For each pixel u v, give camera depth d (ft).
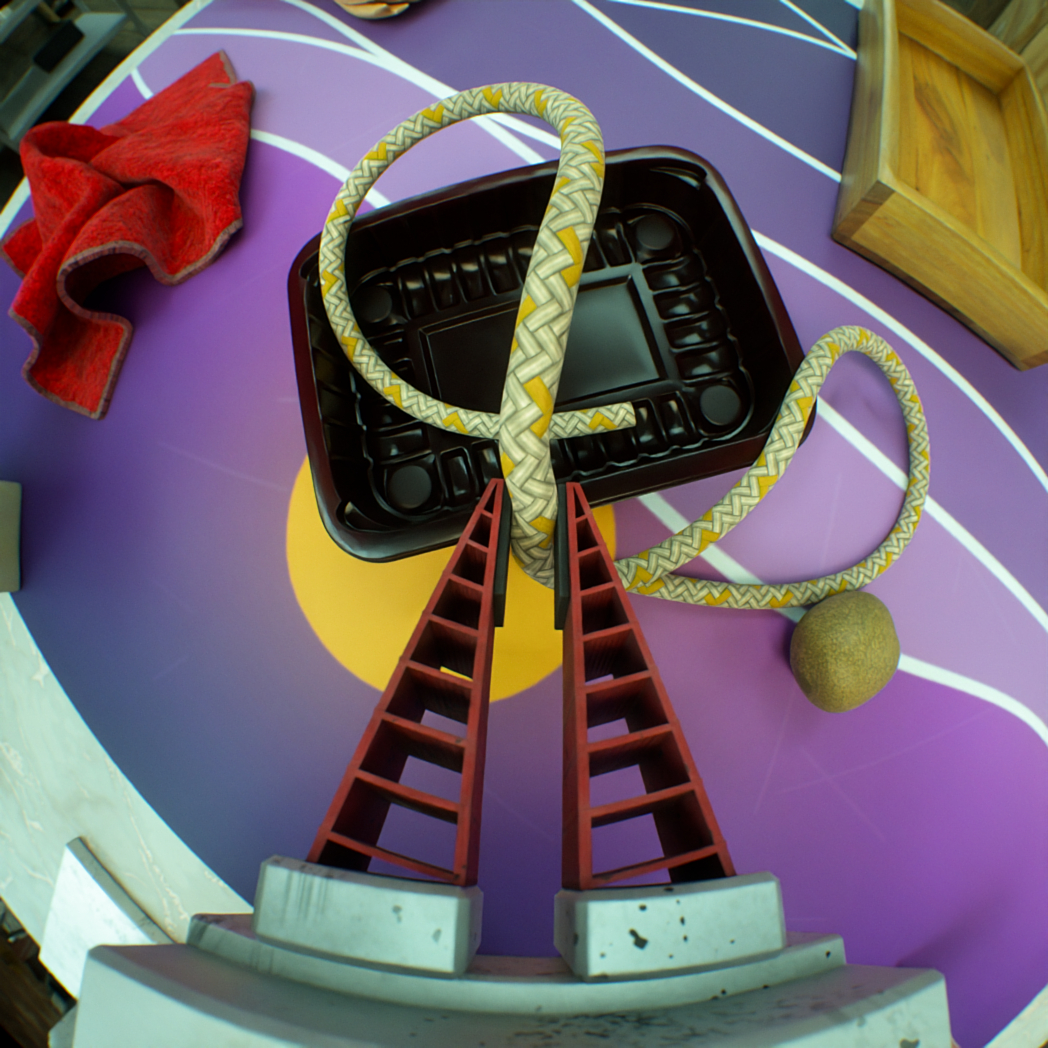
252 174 0.675
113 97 0.739
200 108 0.591
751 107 0.633
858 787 0.578
